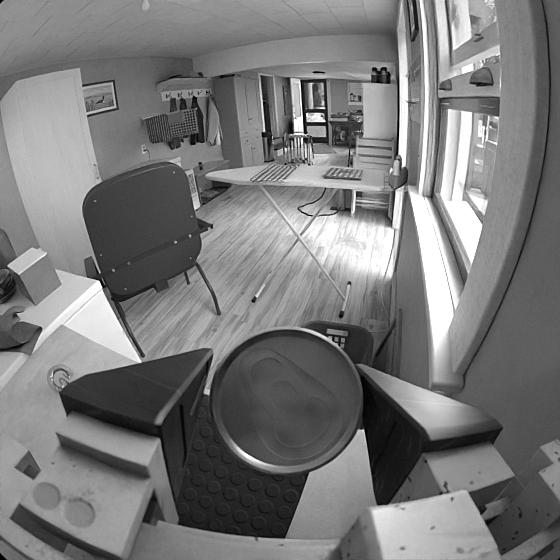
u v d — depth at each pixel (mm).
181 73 2839
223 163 4062
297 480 294
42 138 1400
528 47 122
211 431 358
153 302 2100
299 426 88
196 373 80
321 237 2767
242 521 250
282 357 100
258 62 3128
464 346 335
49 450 298
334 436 86
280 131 7067
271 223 3127
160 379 68
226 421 89
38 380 417
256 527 243
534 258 202
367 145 2798
